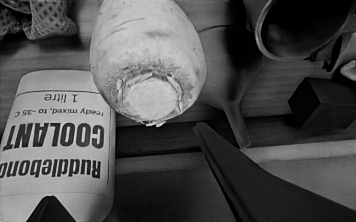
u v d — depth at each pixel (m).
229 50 0.327
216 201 0.382
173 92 0.193
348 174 0.408
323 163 0.418
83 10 0.298
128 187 0.392
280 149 0.449
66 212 0.073
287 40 0.263
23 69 0.348
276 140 0.437
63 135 0.294
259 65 0.371
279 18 0.280
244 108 0.448
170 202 0.380
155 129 0.446
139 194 0.386
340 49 0.339
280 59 0.251
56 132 0.295
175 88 0.192
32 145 0.283
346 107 0.390
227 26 0.327
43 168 0.270
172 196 0.385
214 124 0.453
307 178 0.403
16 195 0.254
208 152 0.055
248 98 0.430
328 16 0.244
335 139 0.449
